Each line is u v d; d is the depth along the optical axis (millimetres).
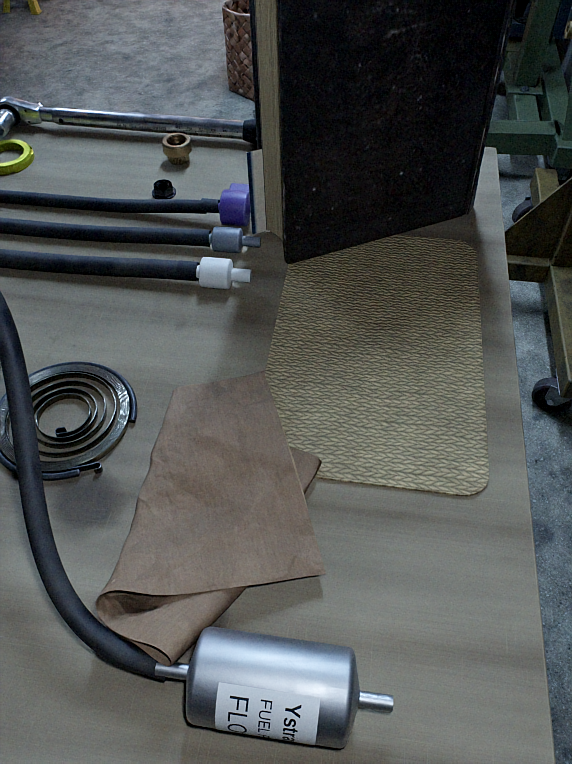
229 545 404
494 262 592
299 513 420
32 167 690
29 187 667
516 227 1596
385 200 578
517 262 1644
